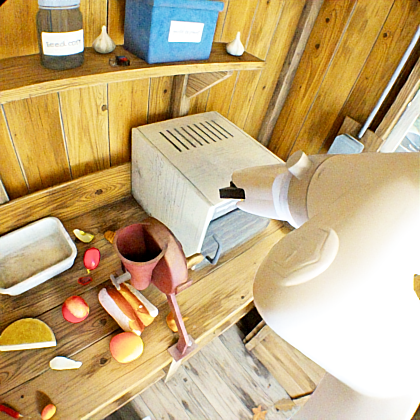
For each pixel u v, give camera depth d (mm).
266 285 131
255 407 1309
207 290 785
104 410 1000
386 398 142
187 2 468
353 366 123
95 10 549
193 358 1438
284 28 981
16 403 481
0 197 641
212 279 814
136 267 441
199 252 743
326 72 1066
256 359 1499
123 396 1056
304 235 135
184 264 476
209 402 1302
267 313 126
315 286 113
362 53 921
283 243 143
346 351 115
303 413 176
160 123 814
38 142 682
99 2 541
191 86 797
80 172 848
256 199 276
